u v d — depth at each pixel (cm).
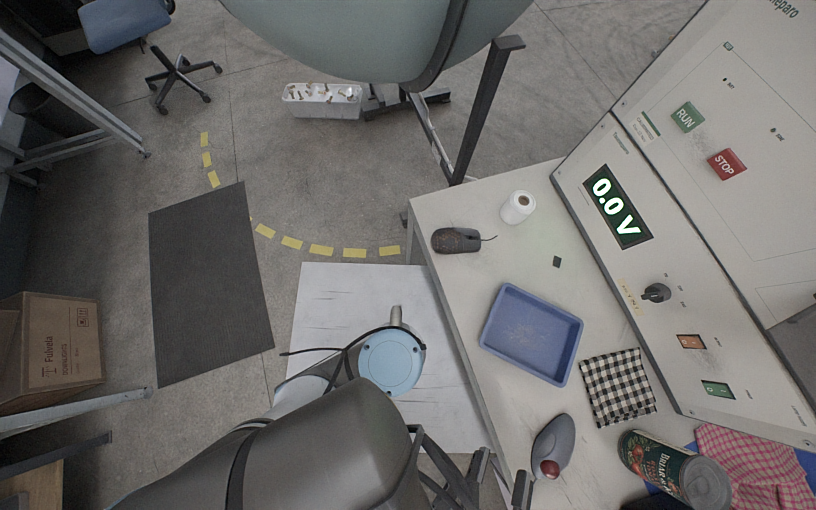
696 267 29.2
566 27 185.7
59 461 81.5
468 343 41.0
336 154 144.0
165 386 105.5
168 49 175.0
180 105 156.8
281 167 141.2
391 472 9.9
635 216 35.0
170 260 123.2
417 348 33.9
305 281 55.7
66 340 97.4
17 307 88.1
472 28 45.0
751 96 20.7
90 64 170.8
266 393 105.6
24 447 96.5
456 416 47.8
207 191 136.3
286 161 142.5
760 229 22.7
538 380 39.3
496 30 50.3
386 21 39.3
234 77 164.7
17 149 126.9
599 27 186.9
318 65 54.9
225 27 182.5
